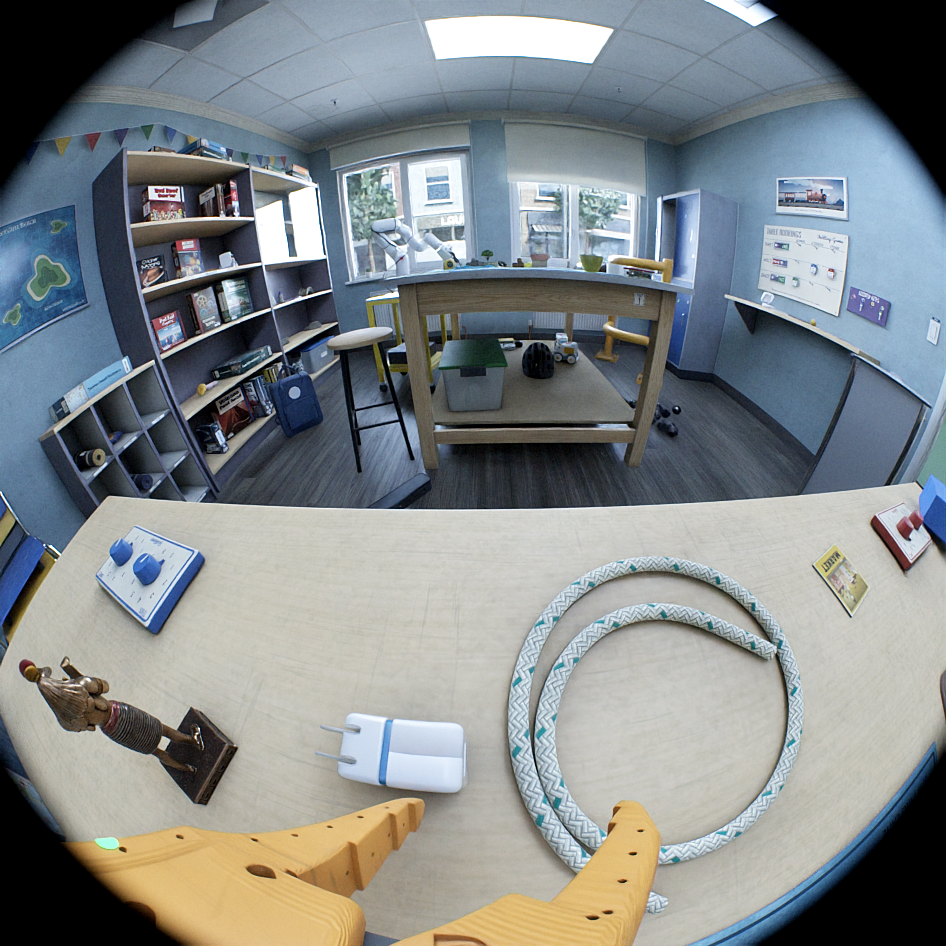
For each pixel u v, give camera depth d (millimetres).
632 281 926
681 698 118
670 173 2046
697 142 1470
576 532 223
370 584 196
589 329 3339
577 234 2753
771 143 716
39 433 493
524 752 105
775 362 1604
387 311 3336
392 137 2022
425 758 80
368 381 2701
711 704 110
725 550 190
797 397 1431
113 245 586
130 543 193
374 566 208
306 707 128
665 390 2295
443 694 138
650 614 155
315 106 1286
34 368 409
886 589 105
